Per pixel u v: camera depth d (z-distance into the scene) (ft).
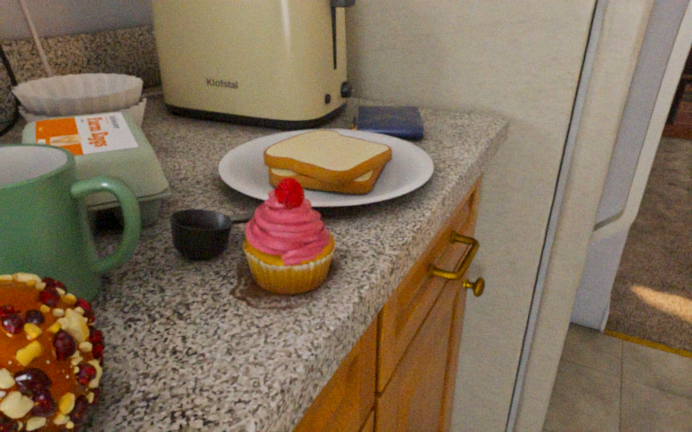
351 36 2.856
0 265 0.977
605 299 5.571
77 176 1.068
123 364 0.972
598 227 2.809
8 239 0.961
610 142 2.509
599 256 5.400
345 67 2.471
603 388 4.983
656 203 8.795
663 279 6.724
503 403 3.478
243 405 0.886
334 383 1.339
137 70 2.878
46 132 1.469
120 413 0.869
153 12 2.284
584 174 2.619
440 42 2.657
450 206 1.786
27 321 0.697
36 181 0.955
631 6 2.243
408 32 2.708
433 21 2.628
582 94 2.504
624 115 4.745
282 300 1.154
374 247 1.371
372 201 1.501
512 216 2.883
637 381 5.075
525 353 3.278
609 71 2.379
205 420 0.857
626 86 2.383
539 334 3.131
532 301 3.184
